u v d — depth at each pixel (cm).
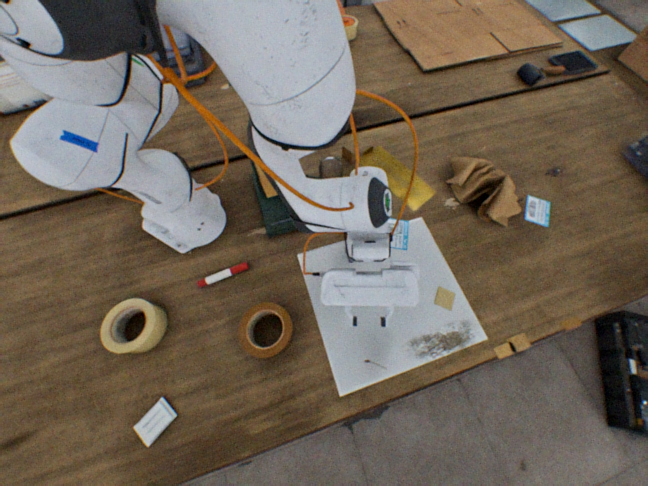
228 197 74.9
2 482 47.6
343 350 58.1
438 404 118.3
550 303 62.8
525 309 62.1
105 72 28.5
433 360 57.4
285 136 25.3
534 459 109.7
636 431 103.2
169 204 54.0
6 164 79.7
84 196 75.7
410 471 108.0
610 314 126.6
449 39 106.0
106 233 69.8
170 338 58.8
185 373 55.9
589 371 124.1
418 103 92.2
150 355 57.3
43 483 47.7
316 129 24.3
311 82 20.4
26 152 32.9
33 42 14.6
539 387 121.2
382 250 45.5
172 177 50.5
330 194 42.7
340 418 52.7
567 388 121.1
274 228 66.6
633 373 110.5
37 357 56.8
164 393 54.3
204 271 65.6
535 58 104.4
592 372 123.9
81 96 29.1
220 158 81.0
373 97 33.7
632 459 109.5
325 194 43.0
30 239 68.9
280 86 20.0
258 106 22.3
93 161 37.1
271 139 26.5
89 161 36.7
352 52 104.7
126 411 52.8
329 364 56.9
